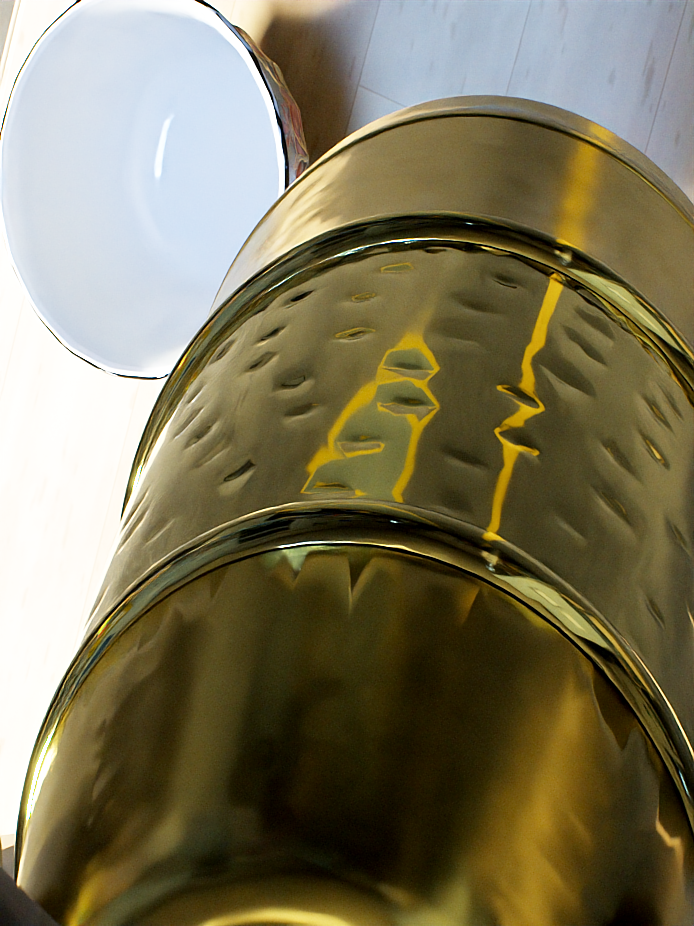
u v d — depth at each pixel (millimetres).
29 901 54
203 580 257
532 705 242
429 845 222
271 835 221
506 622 249
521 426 278
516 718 239
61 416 728
